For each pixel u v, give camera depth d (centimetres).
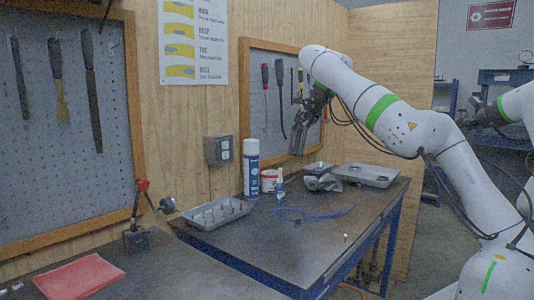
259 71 121.3
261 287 64.6
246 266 80.1
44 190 65.8
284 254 78.3
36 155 63.4
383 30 173.4
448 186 352.4
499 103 84.6
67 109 63.3
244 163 116.3
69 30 66.2
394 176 136.2
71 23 64.5
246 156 114.7
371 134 192.6
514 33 278.8
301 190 129.0
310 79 154.1
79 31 66.2
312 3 149.5
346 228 92.6
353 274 206.6
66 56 65.1
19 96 55.9
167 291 62.6
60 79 61.2
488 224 68.8
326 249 80.4
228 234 89.7
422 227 278.7
